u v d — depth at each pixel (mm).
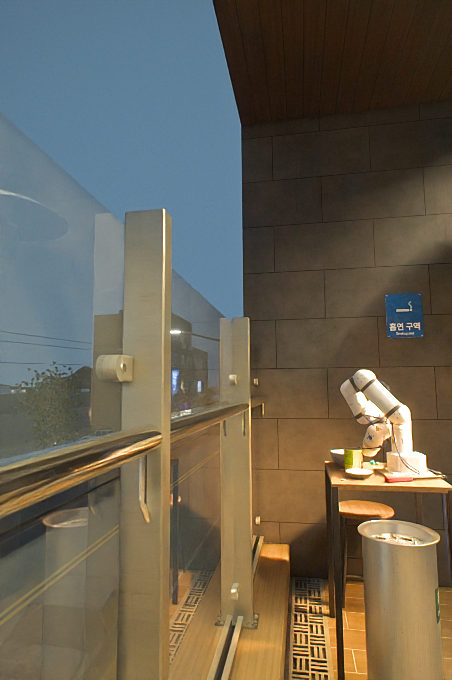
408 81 2400
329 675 1611
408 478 1649
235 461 1718
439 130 2567
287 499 2501
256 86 2431
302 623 1966
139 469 619
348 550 2415
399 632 1292
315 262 2616
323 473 2481
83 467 413
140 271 683
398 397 2453
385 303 2519
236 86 2430
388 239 2554
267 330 2624
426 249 2510
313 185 2667
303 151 2701
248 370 1747
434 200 2530
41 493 349
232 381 1692
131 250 689
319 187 2659
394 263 2533
